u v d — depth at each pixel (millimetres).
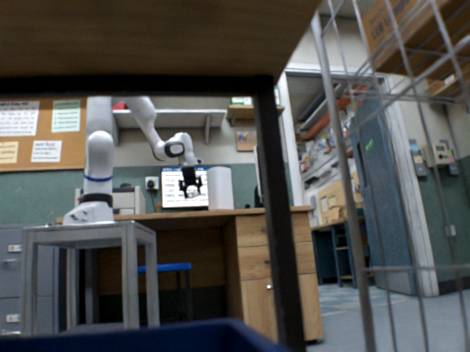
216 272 2065
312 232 4969
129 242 1048
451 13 524
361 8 2995
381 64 677
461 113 2864
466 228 2737
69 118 2287
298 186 2499
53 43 496
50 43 495
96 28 478
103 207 1222
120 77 604
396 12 624
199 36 525
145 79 613
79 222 1182
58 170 2189
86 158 1239
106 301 2031
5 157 2122
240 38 540
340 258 4920
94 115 1302
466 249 2679
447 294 2492
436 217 2699
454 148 2952
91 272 1791
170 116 2251
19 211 2064
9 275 1439
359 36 3083
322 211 5895
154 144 1694
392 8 635
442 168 2854
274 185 596
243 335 320
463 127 2852
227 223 1937
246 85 653
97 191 1226
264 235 1680
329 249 4924
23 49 497
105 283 1915
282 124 2633
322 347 1523
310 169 6354
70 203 2148
